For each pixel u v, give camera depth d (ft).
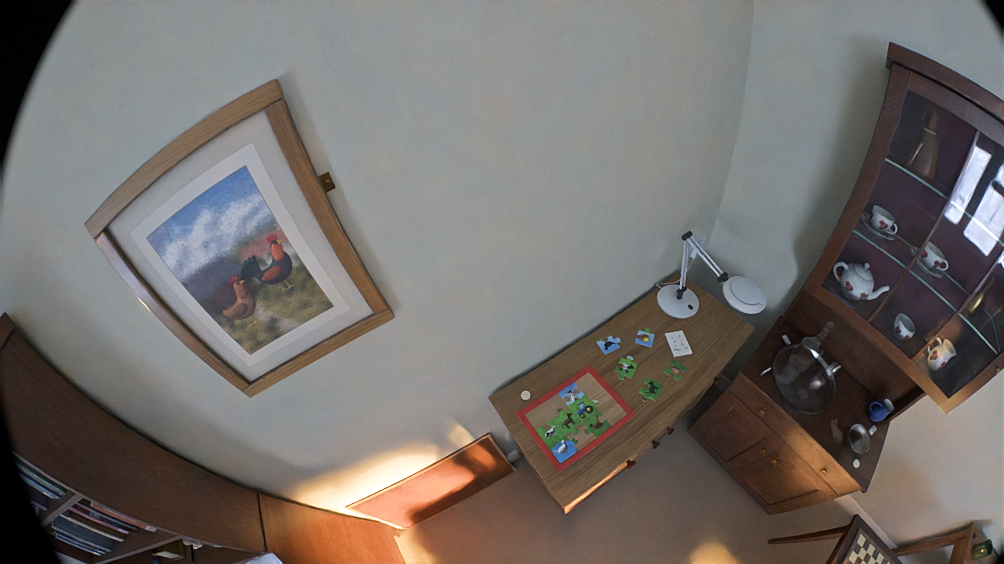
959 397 0.845
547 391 3.145
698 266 4.803
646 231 3.152
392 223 1.604
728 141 3.119
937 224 0.956
